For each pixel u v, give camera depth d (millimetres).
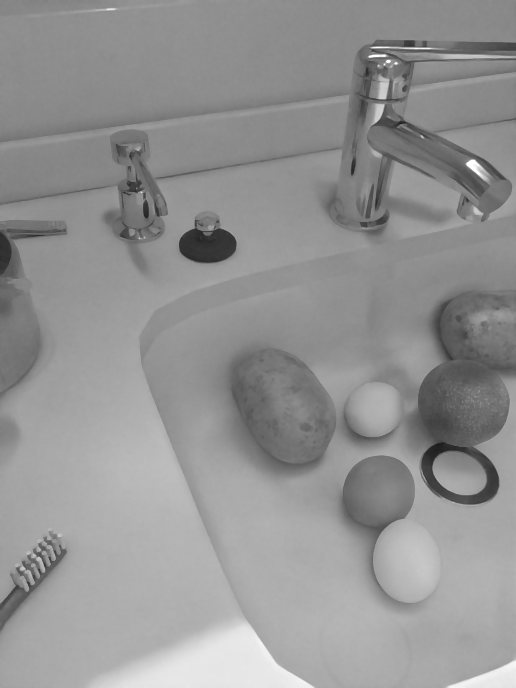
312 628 397
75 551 303
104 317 429
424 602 413
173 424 487
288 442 447
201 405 515
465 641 395
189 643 273
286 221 526
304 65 569
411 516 461
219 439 504
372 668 381
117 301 442
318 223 526
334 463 493
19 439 351
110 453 346
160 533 311
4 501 321
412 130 432
